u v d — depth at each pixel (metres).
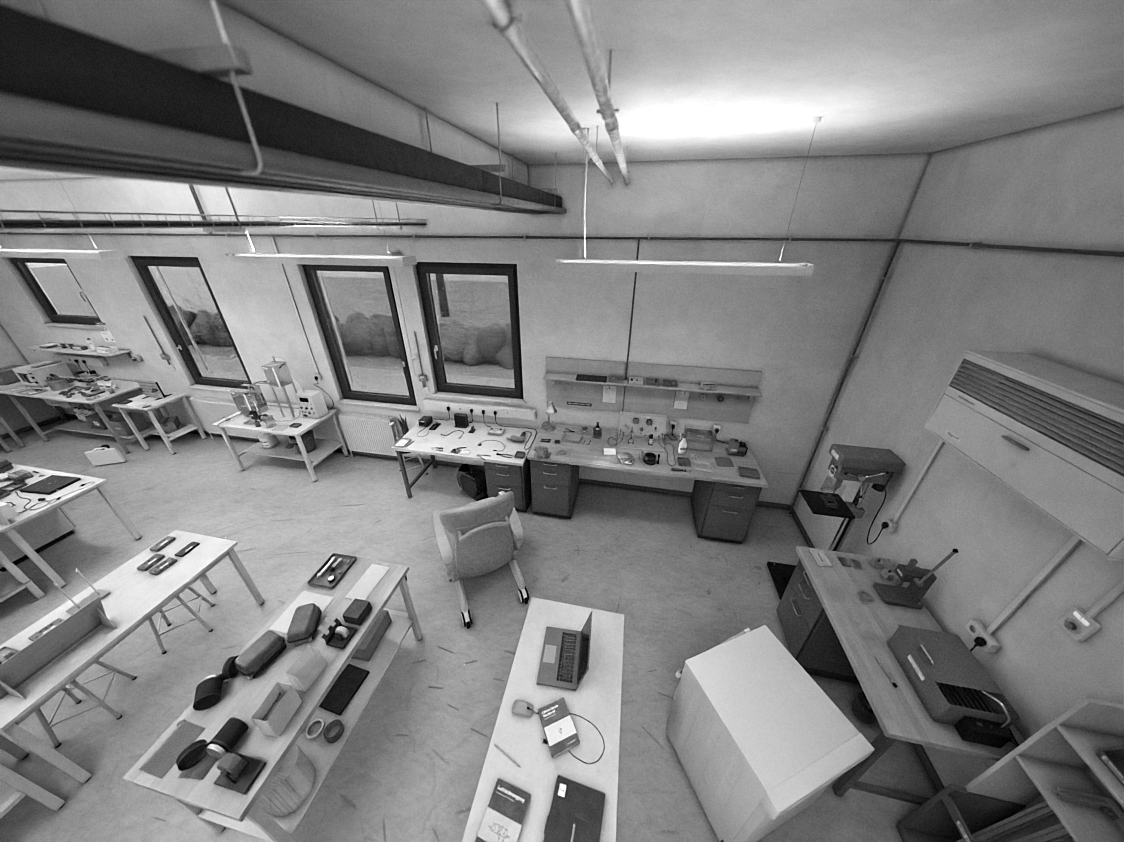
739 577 3.537
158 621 3.143
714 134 2.158
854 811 2.129
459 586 3.175
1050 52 1.125
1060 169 1.866
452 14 0.923
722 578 3.527
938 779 2.202
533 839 1.536
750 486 3.491
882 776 2.264
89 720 2.516
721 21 0.954
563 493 4.003
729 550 3.830
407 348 4.409
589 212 3.347
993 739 1.715
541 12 0.914
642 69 1.250
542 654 2.178
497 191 1.833
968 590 2.137
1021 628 1.850
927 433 2.523
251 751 1.723
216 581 3.494
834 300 3.282
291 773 1.848
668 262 2.225
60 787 2.217
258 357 4.944
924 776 2.264
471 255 3.742
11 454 5.413
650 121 1.885
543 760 1.762
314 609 2.246
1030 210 1.991
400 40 1.054
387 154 1.027
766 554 3.784
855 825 2.079
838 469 2.778
